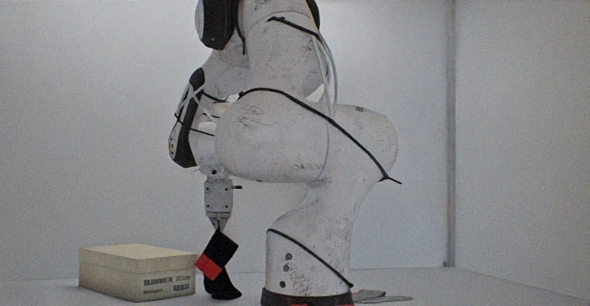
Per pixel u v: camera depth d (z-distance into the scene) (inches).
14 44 67.28
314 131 28.72
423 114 83.50
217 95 46.24
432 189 83.26
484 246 76.86
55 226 67.53
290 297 28.28
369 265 79.55
